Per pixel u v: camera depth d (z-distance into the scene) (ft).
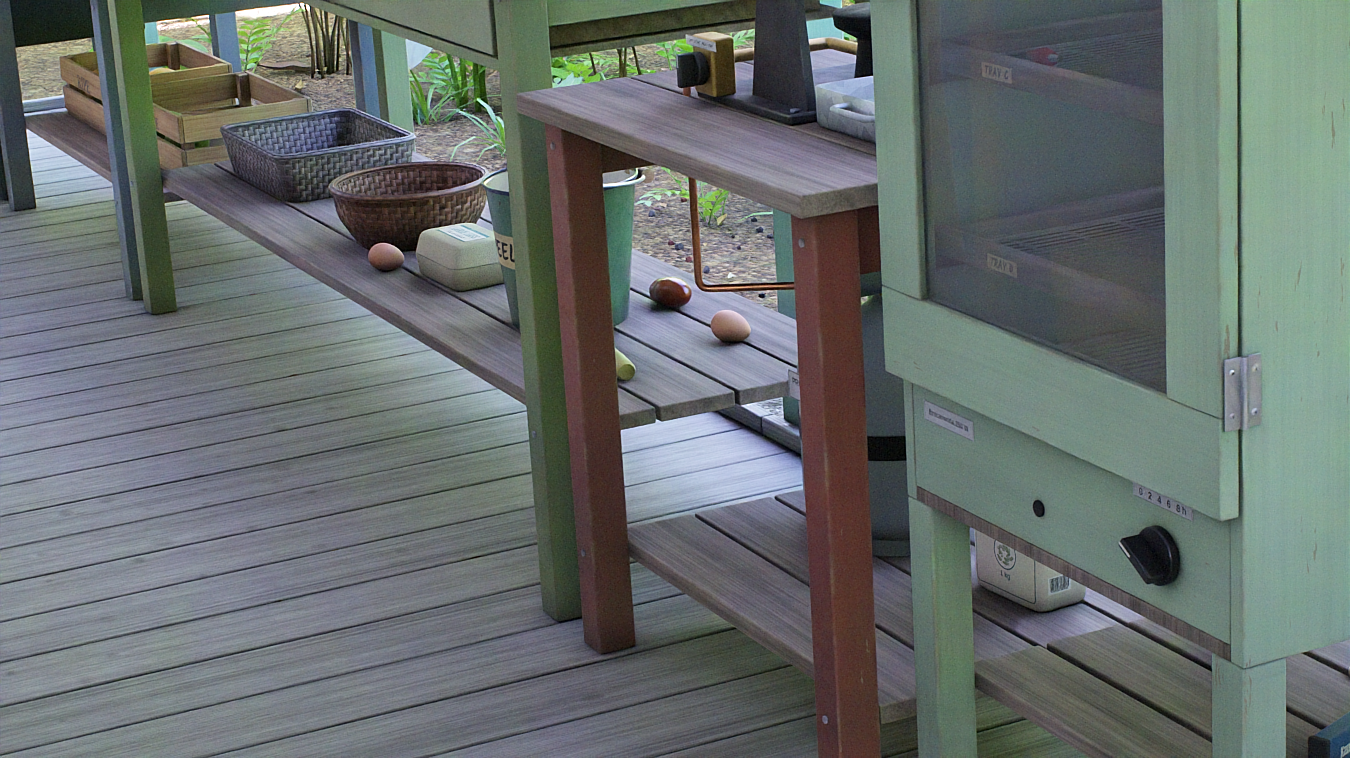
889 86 8.511
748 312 12.926
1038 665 9.198
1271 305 7.243
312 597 12.094
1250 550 7.406
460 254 13.561
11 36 19.724
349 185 14.874
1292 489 7.422
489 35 11.132
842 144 9.476
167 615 11.990
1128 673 9.088
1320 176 7.215
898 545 10.796
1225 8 6.963
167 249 16.875
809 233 8.923
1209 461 7.342
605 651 11.248
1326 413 7.412
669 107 10.278
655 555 11.004
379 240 14.454
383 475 13.668
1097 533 8.032
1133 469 7.676
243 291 17.377
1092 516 8.040
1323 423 7.416
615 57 26.415
